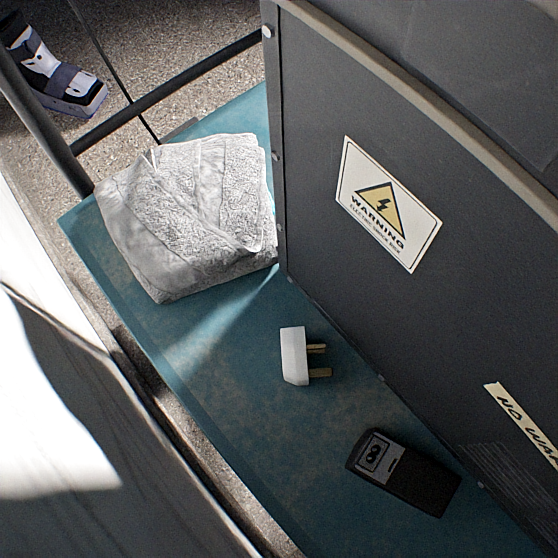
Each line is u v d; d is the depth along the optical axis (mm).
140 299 481
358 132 203
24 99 390
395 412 436
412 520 398
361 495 409
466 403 306
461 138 144
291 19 183
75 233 511
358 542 393
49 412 421
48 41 1371
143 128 1215
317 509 405
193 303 479
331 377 449
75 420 473
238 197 475
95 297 1044
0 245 657
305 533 398
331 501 407
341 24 161
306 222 334
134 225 445
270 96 245
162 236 442
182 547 469
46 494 303
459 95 136
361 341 418
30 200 1144
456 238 195
